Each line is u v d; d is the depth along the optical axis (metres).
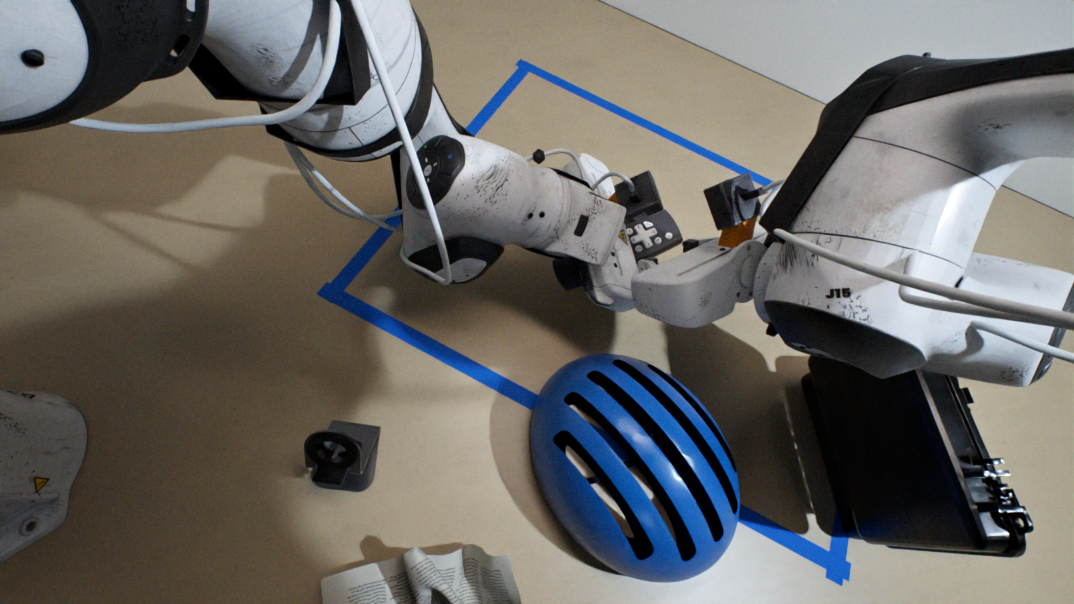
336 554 0.474
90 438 0.487
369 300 0.599
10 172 0.605
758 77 0.921
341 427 0.513
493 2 0.904
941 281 0.250
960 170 0.243
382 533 0.488
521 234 0.461
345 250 0.625
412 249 0.479
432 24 0.850
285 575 0.460
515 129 0.766
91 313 0.543
